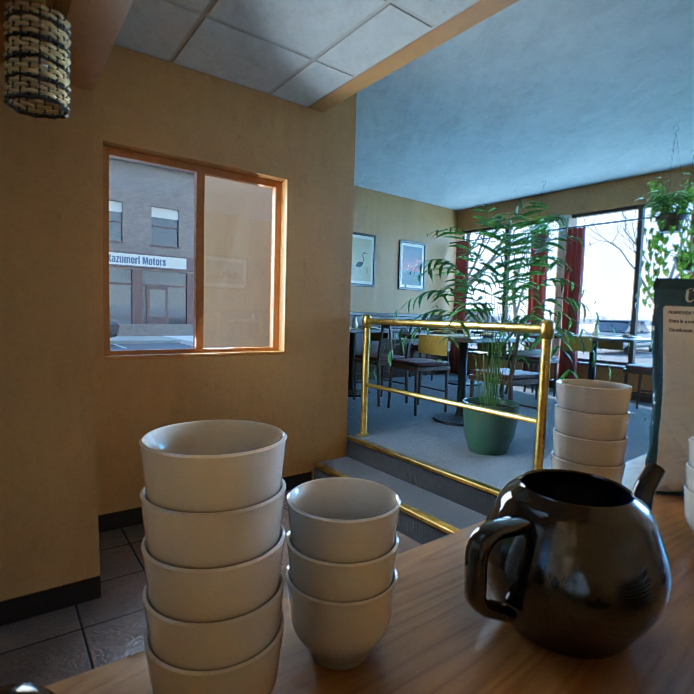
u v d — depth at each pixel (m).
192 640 0.216
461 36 2.785
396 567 0.422
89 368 1.852
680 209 3.842
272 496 0.235
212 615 0.217
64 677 1.497
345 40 2.287
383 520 0.279
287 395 3.164
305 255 3.157
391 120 4.062
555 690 0.281
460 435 3.599
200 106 2.651
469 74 3.232
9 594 1.740
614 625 0.284
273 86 2.785
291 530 0.295
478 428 3.070
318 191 3.176
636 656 0.310
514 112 3.810
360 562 0.277
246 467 0.217
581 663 0.304
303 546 0.283
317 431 3.338
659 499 0.596
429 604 0.368
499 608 0.305
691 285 0.596
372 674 0.292
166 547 0.216
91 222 1.812
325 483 0.339
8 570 1.733
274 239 3.093
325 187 3.208
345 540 0.272
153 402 2.635
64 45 1.170
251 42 2.322
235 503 0.217
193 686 0.218
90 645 1.653
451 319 7.546
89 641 1.674
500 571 0.323
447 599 0.375
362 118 4.038
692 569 0.424
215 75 2.663
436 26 2.153
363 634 0.281
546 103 3.622
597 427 0.466
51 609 1.828
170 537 0.214
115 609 1.867
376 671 0.295
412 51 2.366
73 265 1.787
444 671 0.296
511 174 5.474
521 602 0.308
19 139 1.646
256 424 0.275
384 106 3.789
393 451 3.121
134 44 2.350
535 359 5.307
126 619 1.808
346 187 3.313
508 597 0.318
